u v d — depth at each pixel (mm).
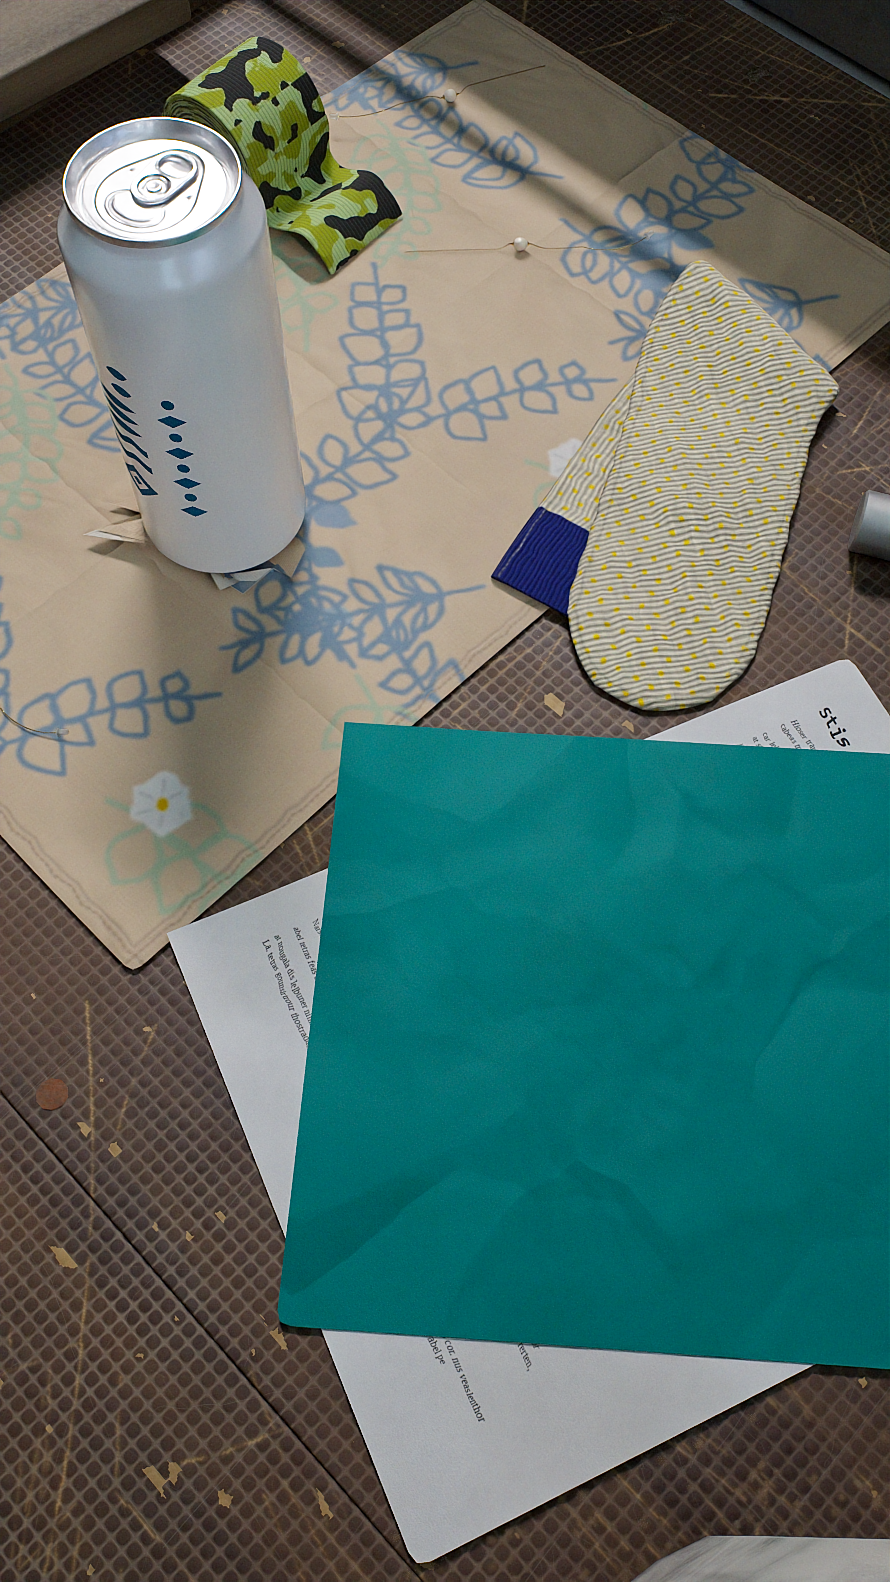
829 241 660
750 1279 452
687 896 512
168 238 429
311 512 590
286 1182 467
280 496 546
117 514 589
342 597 571
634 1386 439
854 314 639
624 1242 457
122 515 589
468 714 548
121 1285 454
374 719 545
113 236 429
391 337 634
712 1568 341
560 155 688
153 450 507
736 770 535
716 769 535
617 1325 446
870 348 632
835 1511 424
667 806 528
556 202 673
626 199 674
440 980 498
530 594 567
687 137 693
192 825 525
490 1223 460
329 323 638
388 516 589
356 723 544
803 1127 474
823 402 604
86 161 449
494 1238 458
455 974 499
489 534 584
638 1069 483
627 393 614
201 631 564
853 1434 434
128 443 514
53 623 565
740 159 687
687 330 620
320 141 658
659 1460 431
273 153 639
